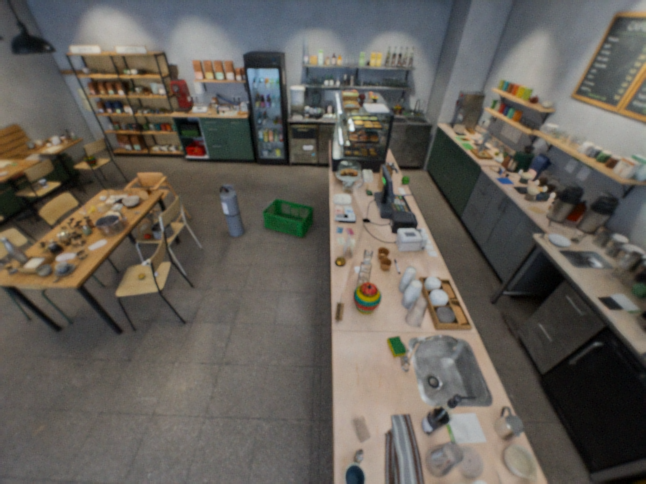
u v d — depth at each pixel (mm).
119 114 4920
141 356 2270
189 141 5378
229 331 2478
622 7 2220
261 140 5053
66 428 1847
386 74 4755
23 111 4182
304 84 4774
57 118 4753
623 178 2062
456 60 4038
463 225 3868
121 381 2107
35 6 4149
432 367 1440
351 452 1018
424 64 4644
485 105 4224
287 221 3479
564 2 2794
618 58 2251
